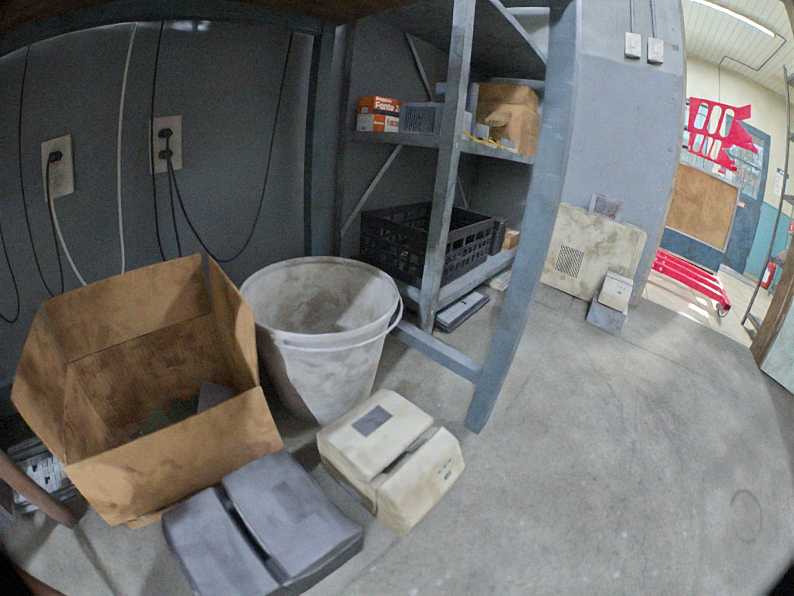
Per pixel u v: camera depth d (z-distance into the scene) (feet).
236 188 2.159
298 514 0.856
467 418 1.817
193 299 1.548
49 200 0.790
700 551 0.566
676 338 2.957
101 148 1.179
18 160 0.619
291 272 2.033
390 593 0.840
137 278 1.245
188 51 1.374
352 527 0.876
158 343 1.416
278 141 2.287
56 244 0.905
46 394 0.562
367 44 2.496
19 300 0.829
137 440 0.754
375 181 3.285
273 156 2.309
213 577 0.525
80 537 0.425
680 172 5.792
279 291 1.986
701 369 2.309
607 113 3.307
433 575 0.939
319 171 2.306
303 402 1.610
